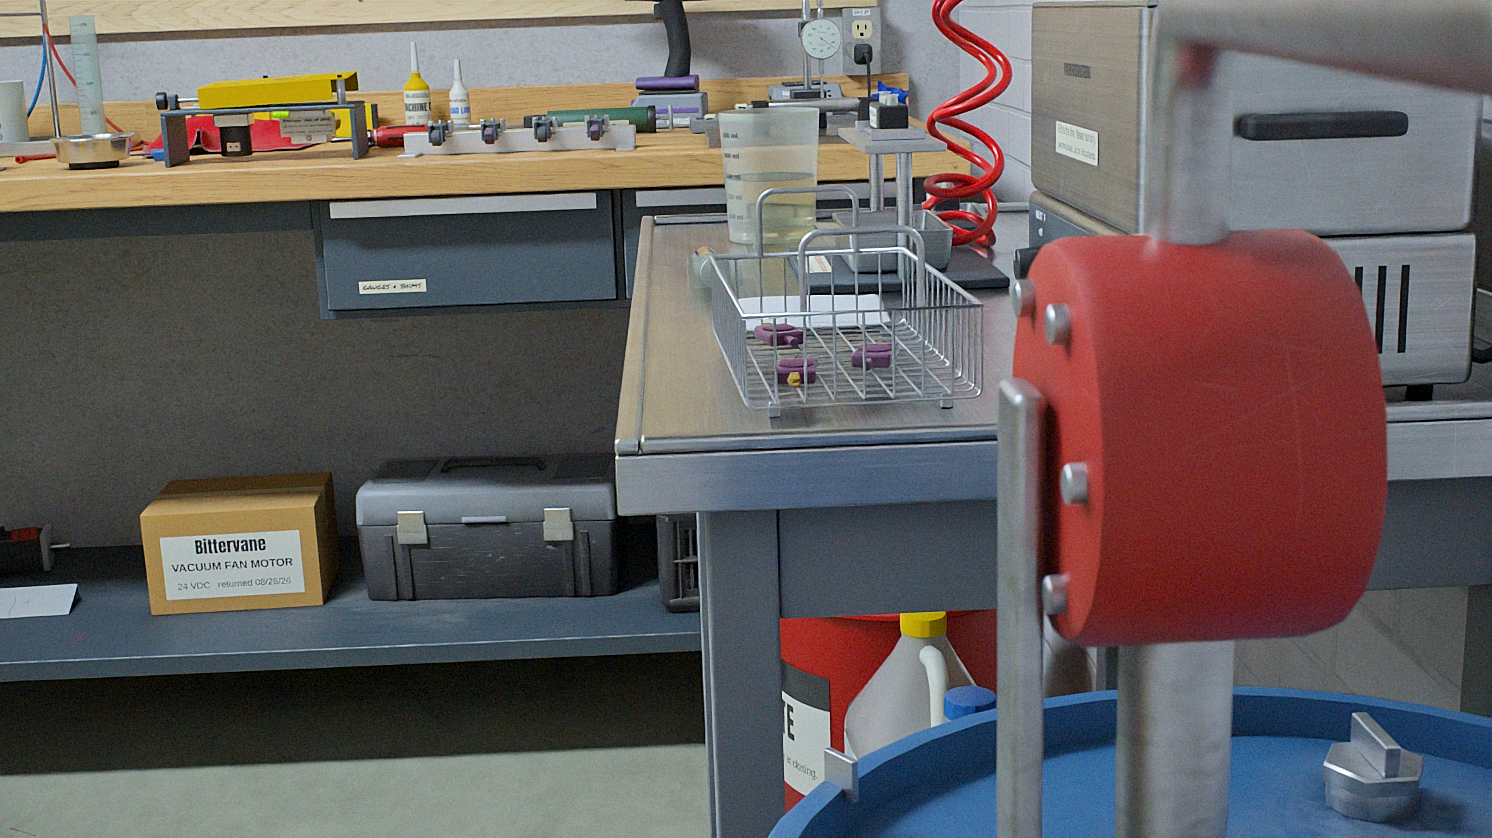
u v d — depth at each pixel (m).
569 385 2.959
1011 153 2.461
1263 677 1.460
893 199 2.325
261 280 2.893
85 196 2.237
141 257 2.874
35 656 2.437
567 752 2.565
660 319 1.159
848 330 1.053
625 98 2.832
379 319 2.918
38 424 2.930
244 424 2.947
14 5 2.755
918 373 0.924
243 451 2.958
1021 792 0.406
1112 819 0.617
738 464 0.810
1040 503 0.390
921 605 0.870
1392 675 1.188
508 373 2.949
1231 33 0.273
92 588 2.727
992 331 1.080
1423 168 0.839
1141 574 0.359
